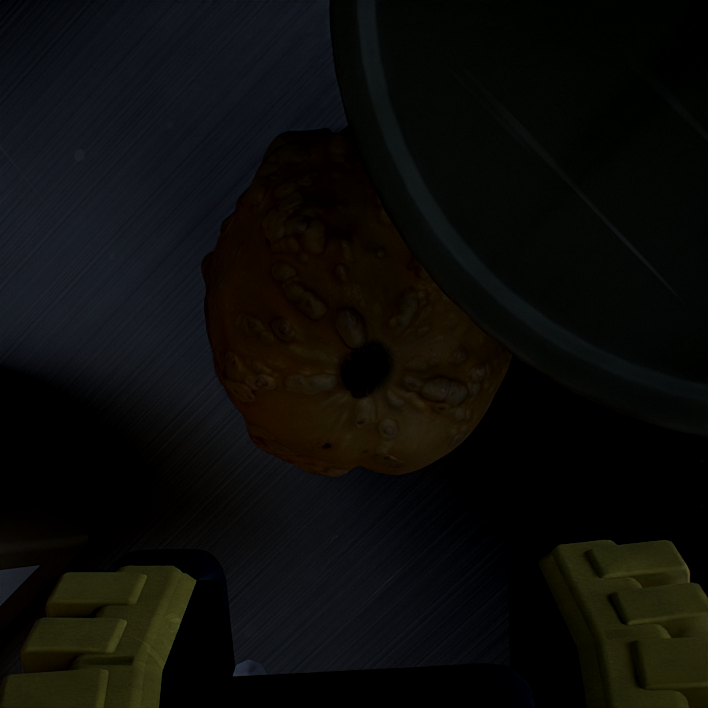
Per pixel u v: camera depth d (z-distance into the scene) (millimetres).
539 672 182
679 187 223
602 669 167
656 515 337
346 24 238
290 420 295
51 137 387
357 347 288
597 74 227
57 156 387
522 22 231
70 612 186
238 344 293
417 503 355
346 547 360
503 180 231
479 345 303
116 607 184
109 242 382
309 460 311
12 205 391
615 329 226
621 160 225
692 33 222
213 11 373
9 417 390
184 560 193
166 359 376
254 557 368
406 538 355
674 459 335
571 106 228
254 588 368
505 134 231
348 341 288
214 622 189
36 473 385
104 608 184
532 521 346
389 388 294
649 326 224
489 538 349
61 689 168
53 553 369
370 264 289
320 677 104
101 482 381
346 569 360
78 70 385
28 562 362
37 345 388
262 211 299
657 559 187
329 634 361
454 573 352
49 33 388
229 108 371
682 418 220
